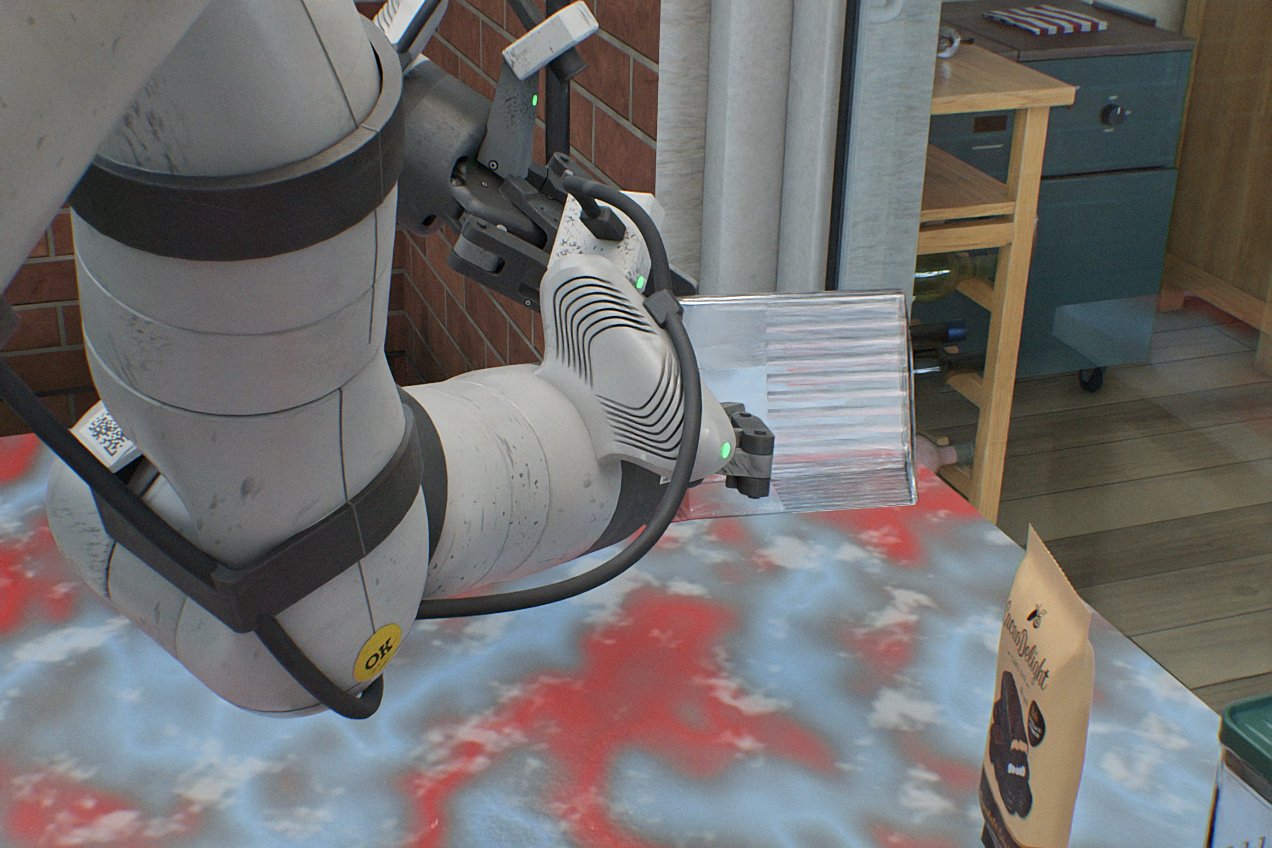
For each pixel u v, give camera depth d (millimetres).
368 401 404
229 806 844
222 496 393
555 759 886
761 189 1649
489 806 849
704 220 1688
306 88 331
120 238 339
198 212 329
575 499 575
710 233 1678
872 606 1034
